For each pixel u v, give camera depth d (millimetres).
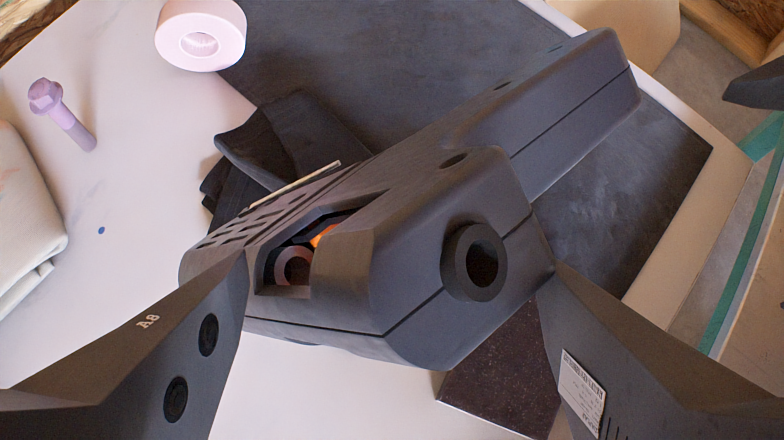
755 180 1251
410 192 93
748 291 304
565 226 351
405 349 84
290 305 104
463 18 418
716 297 1126
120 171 362
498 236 92
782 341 290
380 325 82
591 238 348
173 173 362
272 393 308
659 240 351
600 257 343
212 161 366
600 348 83
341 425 302
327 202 126
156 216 349
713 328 321
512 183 94
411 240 85
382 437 300
